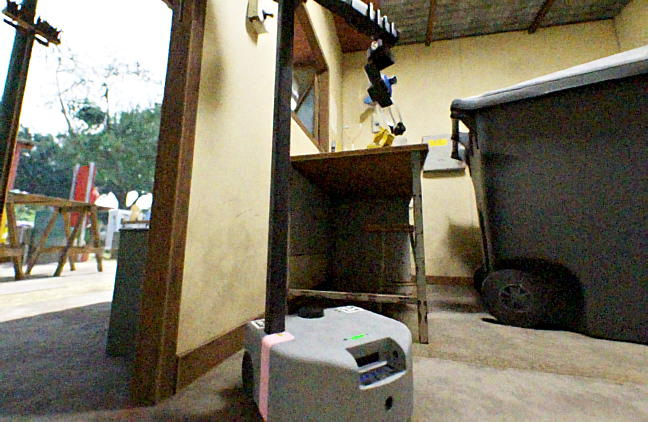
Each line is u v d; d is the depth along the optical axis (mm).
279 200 567
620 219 950
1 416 500
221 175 769
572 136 1034
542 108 1087
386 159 1086
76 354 779
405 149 989
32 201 2598
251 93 949
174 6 695
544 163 1069
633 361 770
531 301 1065
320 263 1759
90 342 874
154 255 594
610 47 2117
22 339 895
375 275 1864
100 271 2996
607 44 2126
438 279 2226
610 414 524
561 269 1045
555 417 513
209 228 713
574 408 542
